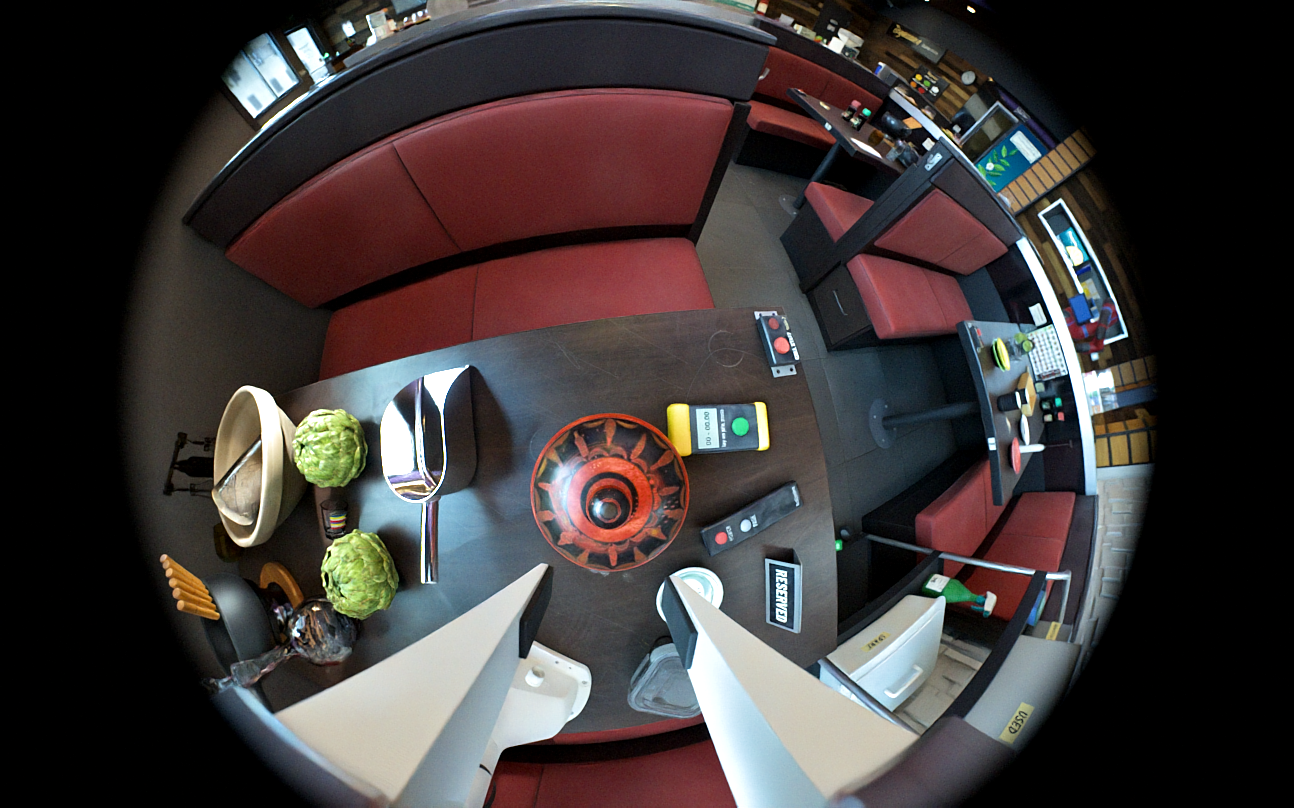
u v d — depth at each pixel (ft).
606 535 0.736
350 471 0.852
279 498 0.604
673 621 0.196
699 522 1.113
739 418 1.136
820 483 1.201
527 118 1.077
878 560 3.088
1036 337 1.948
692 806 0.632
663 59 0.881
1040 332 1.841
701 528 1.059
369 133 0.767
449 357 1.171
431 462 1.048
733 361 1.300
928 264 3.273
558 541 0.766
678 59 0.881
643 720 0.832
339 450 0.802
